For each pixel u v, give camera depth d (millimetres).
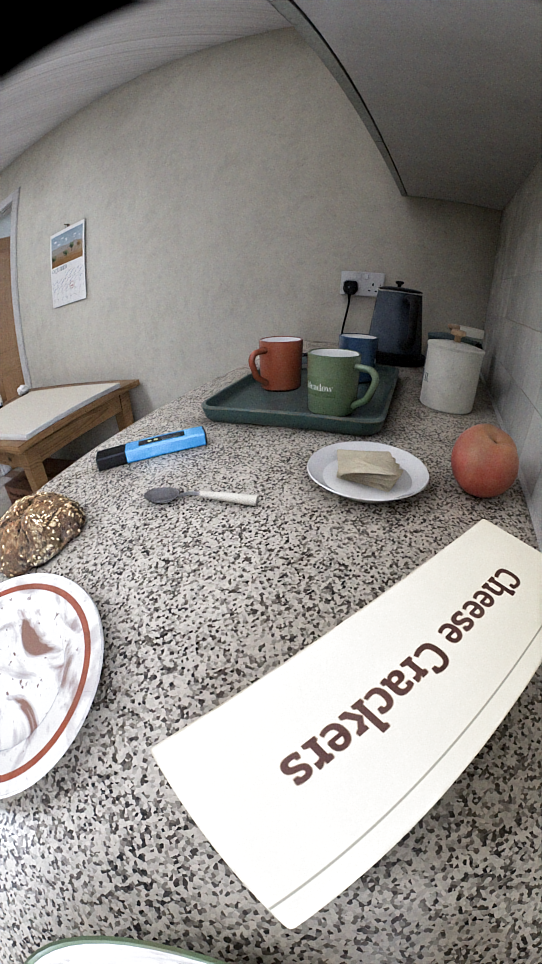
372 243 904
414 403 652
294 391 634
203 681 210
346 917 112
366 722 93
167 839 131
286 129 637
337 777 80
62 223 856
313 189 799
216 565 290
